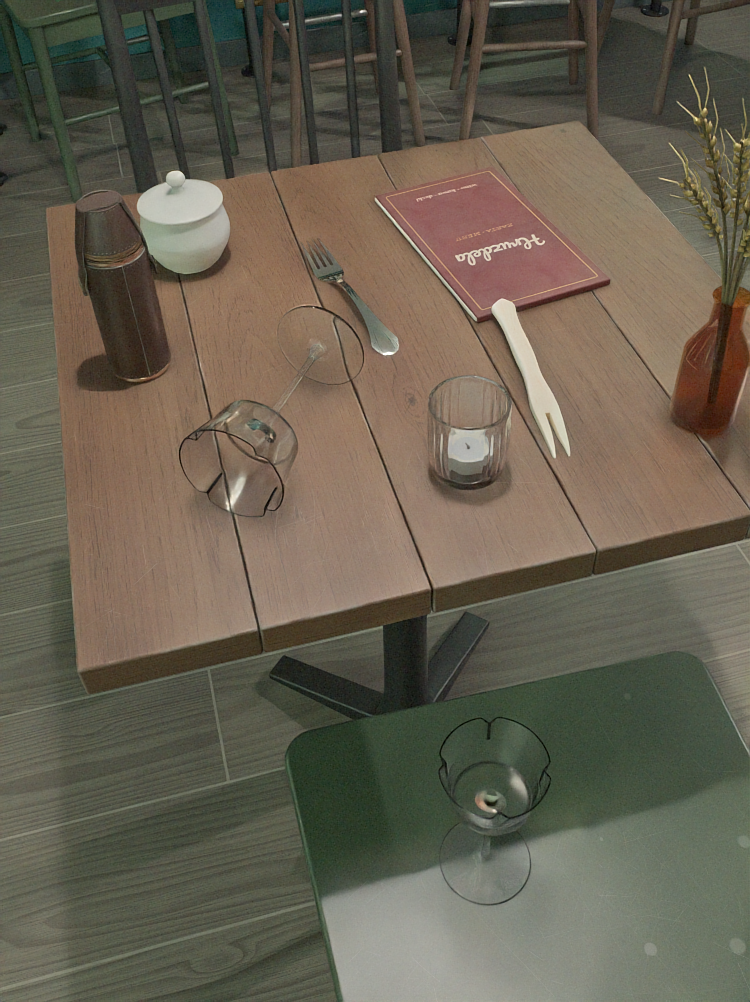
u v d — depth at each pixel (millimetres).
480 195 1049
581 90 2874
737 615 1582
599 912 826
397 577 708
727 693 1485
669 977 789
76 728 1489
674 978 789
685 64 2964
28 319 2209
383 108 1462
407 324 911
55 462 1888
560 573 725
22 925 1291
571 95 2855
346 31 1395
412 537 736
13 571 1706
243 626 684
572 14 2731
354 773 922
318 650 1568
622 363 861
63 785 1425
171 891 1313
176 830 1372
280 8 3010
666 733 937
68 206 1081
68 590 1672
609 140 2664
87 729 1487
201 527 748
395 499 761
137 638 680
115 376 876
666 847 862
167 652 674
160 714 1499
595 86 2569
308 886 1311
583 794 898
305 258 993
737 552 1671
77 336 919
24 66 2647
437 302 933
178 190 940
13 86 2963
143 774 1432
